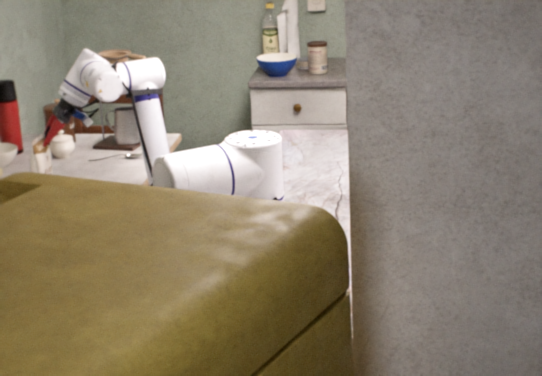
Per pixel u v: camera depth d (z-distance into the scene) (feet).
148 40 16.633
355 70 6.168
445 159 6.260
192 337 4.553
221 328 4.708
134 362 4.273
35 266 5.156
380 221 6.425
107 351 4.277
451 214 6.356
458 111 6.165
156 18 16.512
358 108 6.233
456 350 6.616
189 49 16.595
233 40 16.466
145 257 5.181
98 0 16.541
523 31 5.983
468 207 6.330
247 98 16.715
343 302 5.743
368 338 6.665
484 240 6.379
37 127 15.641
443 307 6.541
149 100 11.720
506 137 6.176
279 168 10.160
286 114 15.239
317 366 5.539
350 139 6.295
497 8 5.963
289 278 5.211
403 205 6.376
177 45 16.600
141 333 4.427
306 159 12.657
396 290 6.546
